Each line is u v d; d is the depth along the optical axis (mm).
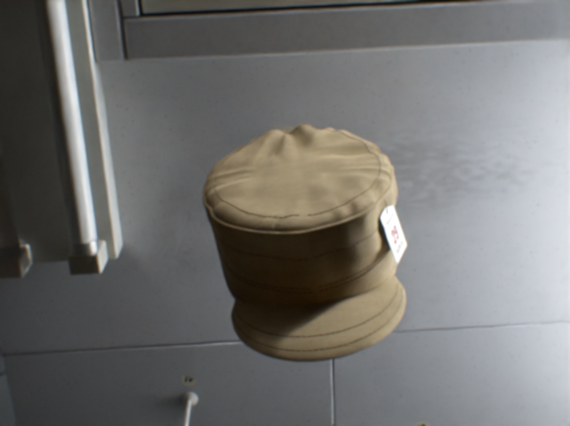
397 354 1036
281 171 665
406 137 932
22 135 867
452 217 971
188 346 1017
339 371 1042
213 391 1043
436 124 928
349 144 701
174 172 934
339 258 598
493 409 1074
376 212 609
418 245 982
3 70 841
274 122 918
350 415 1067
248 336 607
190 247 969
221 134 921
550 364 1052
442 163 945
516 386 1062
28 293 981
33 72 844
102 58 851
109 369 1024
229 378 1037
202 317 1004
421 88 912
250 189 643
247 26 846
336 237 591
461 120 927
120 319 1000
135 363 1023
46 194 893
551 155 948
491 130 933
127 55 854
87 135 871
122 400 1042
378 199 612
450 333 1029
